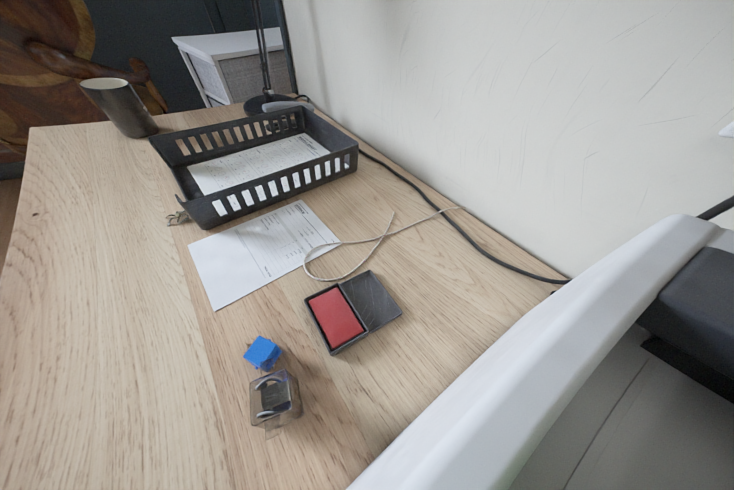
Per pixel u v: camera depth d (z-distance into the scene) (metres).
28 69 0.826
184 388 0.262
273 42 1.068
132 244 0.391
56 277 0.351
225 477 0.220
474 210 0.466
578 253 0.354
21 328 0.306
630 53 0.252
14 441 0.242
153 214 0.437
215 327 0.305
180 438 0.237
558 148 0.320
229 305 0.325
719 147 0.239
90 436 0.240
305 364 0.278
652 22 0.239
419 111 0.472
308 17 0.638
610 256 0.191
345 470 0.222
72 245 0.388
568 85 0.290
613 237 0.316
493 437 0.091
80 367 0.277
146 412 0.250
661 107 0.250
